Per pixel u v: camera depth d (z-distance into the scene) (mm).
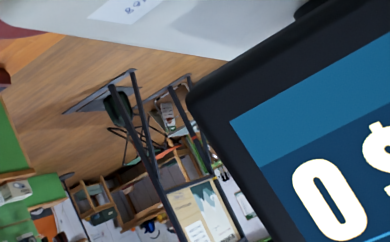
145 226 7946
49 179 6055
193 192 4302
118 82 4055
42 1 134
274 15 237
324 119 151
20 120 3832
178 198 4056
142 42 192
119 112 4205
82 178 7520
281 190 162
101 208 7641
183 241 3787
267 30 255
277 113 155
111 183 8676
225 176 7839
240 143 161
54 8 138
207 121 162
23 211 2793
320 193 159
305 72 149
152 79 4408
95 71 3586
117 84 4091
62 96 3759
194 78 5039
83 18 152
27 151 4737
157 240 8453
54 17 143
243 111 158
